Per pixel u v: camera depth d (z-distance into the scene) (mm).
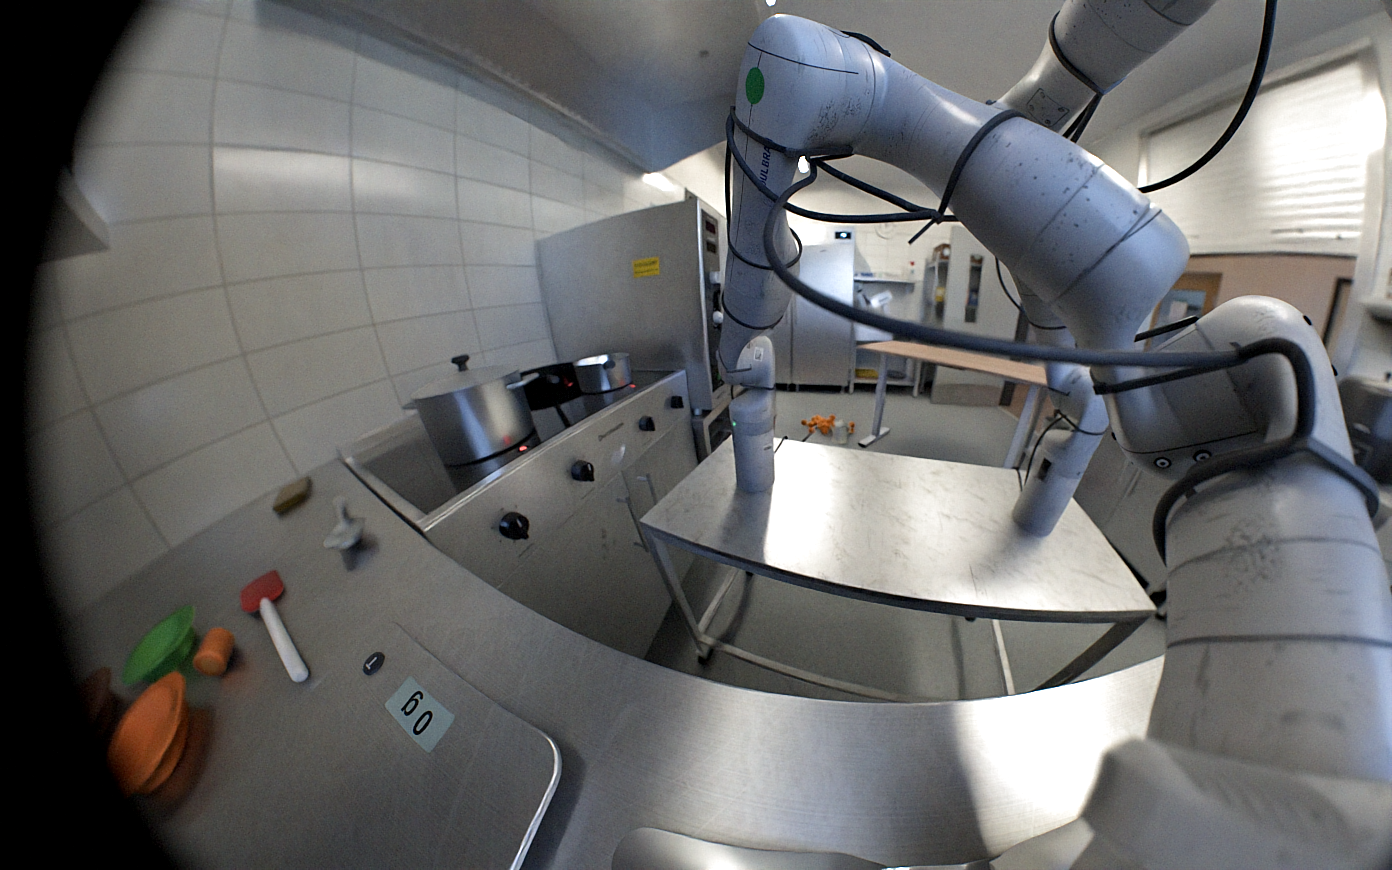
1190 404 63
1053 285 97
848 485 614
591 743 89
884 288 3459
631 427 654
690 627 657
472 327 633
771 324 365
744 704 123
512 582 319
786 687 699
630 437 651
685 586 1051
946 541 442
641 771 82
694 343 893
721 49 797
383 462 299
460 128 402
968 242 2402
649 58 782
